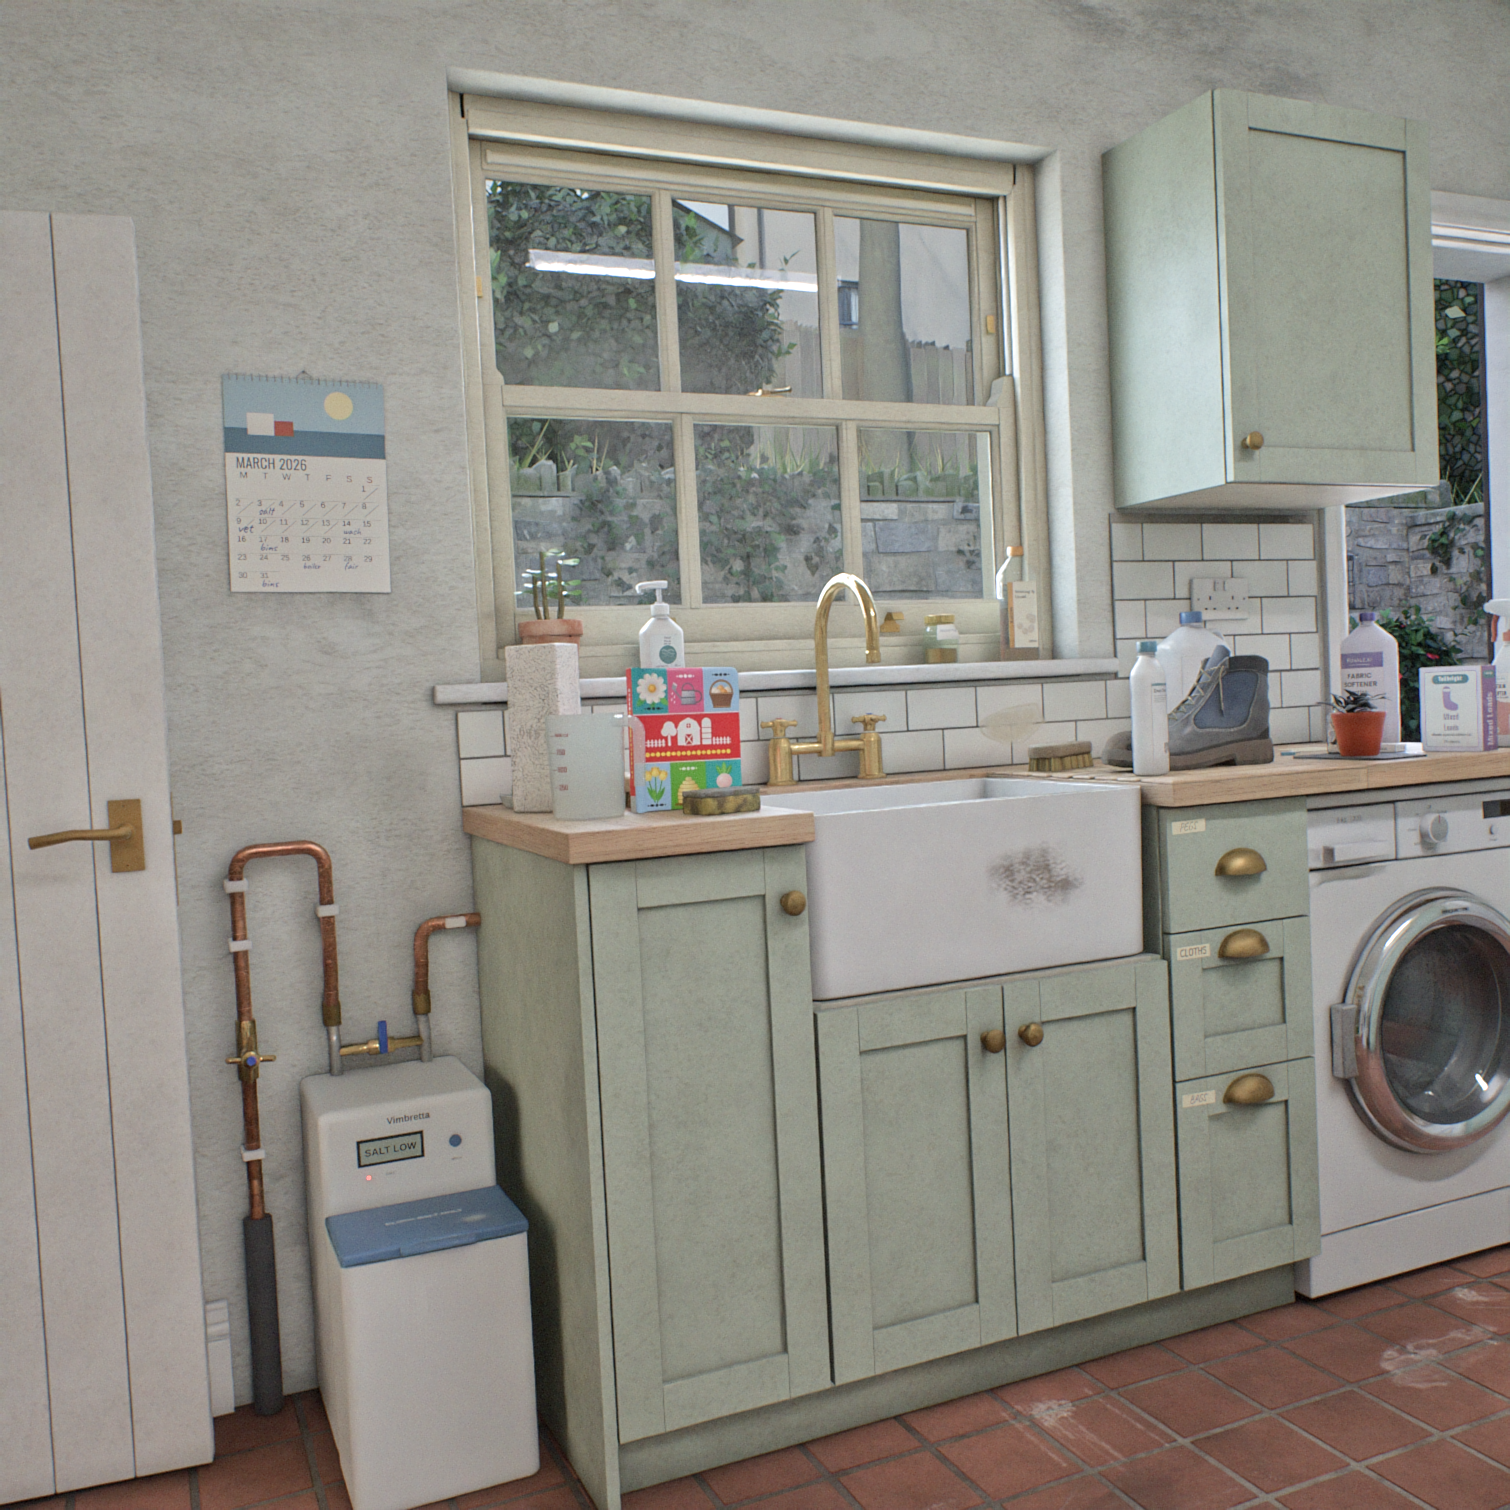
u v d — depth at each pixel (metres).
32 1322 1.924
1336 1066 2.326
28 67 2.035
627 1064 1.809
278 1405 2.154
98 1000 1.940
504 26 2.314
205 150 2.133
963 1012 2.013
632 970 1.810
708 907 1.860
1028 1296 2.066
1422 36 3.147
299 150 2.187
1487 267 3.520
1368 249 2.657
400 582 2.261
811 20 2.538
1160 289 2.664
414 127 2.258
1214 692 2.384
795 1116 1.908
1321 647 3.056
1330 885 2.333
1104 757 2.372
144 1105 1.961
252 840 2.176
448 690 2.271
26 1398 1.924
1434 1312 2.298
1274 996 2.258
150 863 1.956
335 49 2.207
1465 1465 1.856
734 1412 1.878
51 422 1.906
